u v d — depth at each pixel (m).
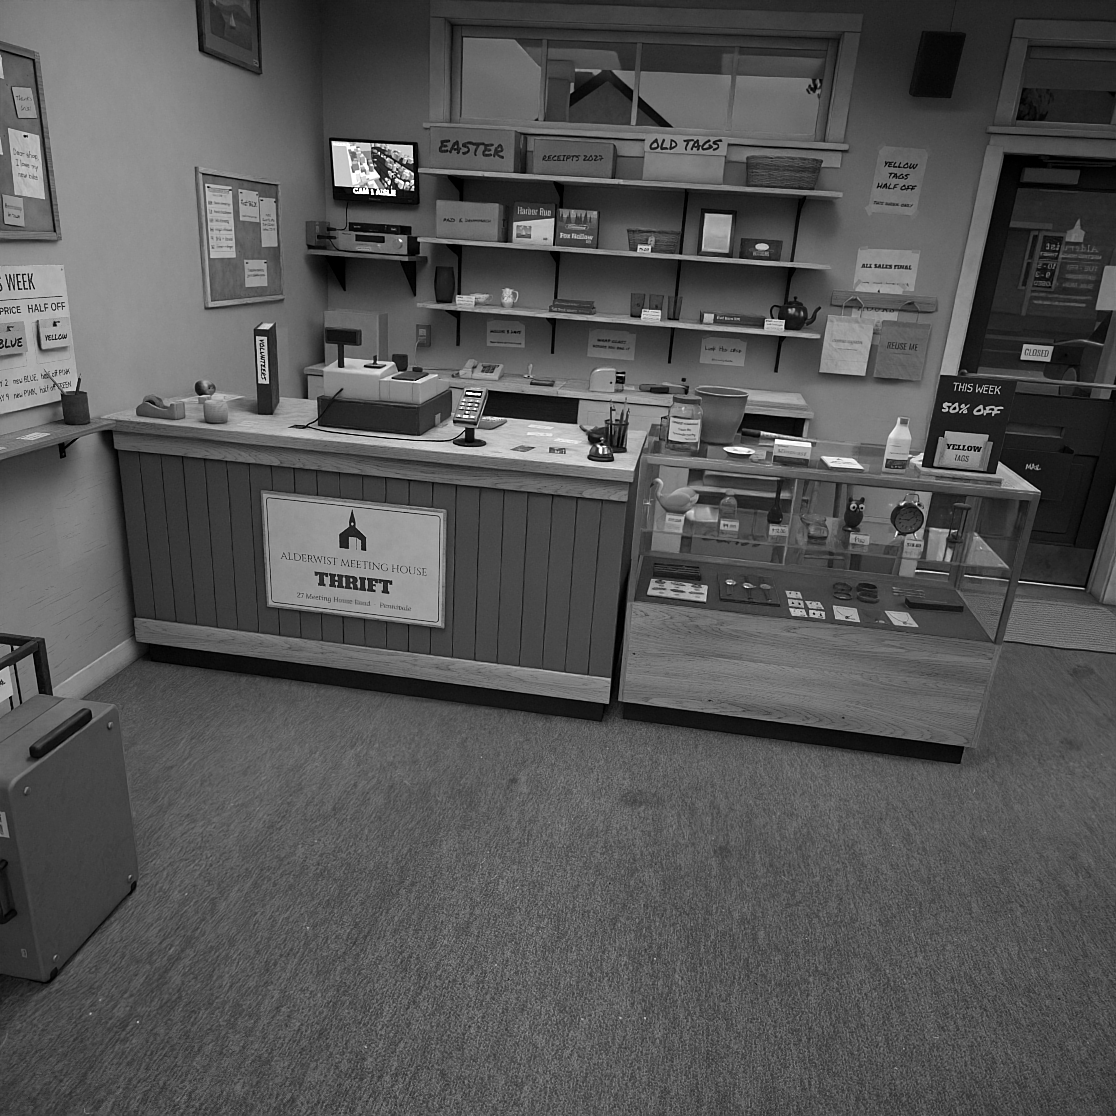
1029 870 2.468
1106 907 2.343
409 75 4.232
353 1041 1.811
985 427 2.677
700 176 3.925
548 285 4.451
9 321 2.510
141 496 3.043
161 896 2.163
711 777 2.805
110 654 3.140
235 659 3.239
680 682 2.992
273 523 2.985
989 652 2.791
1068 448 4.425
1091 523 4.568
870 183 4.079
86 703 1.997
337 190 4.388
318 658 3.133
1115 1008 2.021
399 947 2.057
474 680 3.065
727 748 2.976
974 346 4.377
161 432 2.913
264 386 3.106
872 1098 1.763
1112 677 3.701
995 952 2.163
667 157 3.918
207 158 3.411
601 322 4.471
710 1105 1.726
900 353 4.258
